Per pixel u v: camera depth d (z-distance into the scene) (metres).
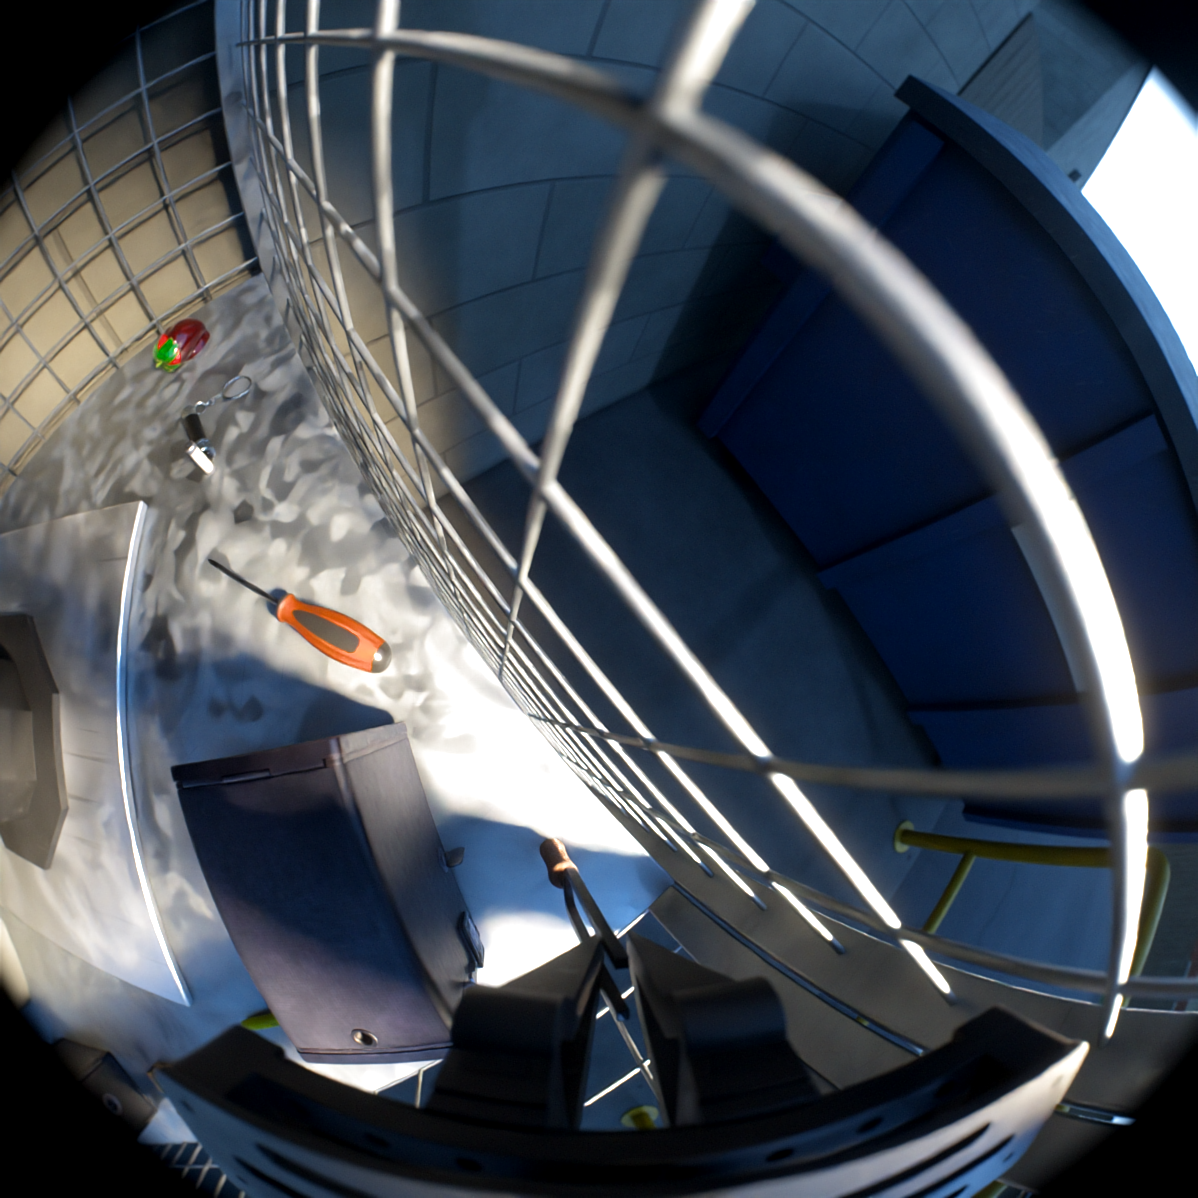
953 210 0.386
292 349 0.254
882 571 1.029
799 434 0.996
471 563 0.185
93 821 0.106
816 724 1.233
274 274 0.276
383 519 0.246
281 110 0.059
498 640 0.295
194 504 0.203
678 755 0.106
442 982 0.106
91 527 0.155
